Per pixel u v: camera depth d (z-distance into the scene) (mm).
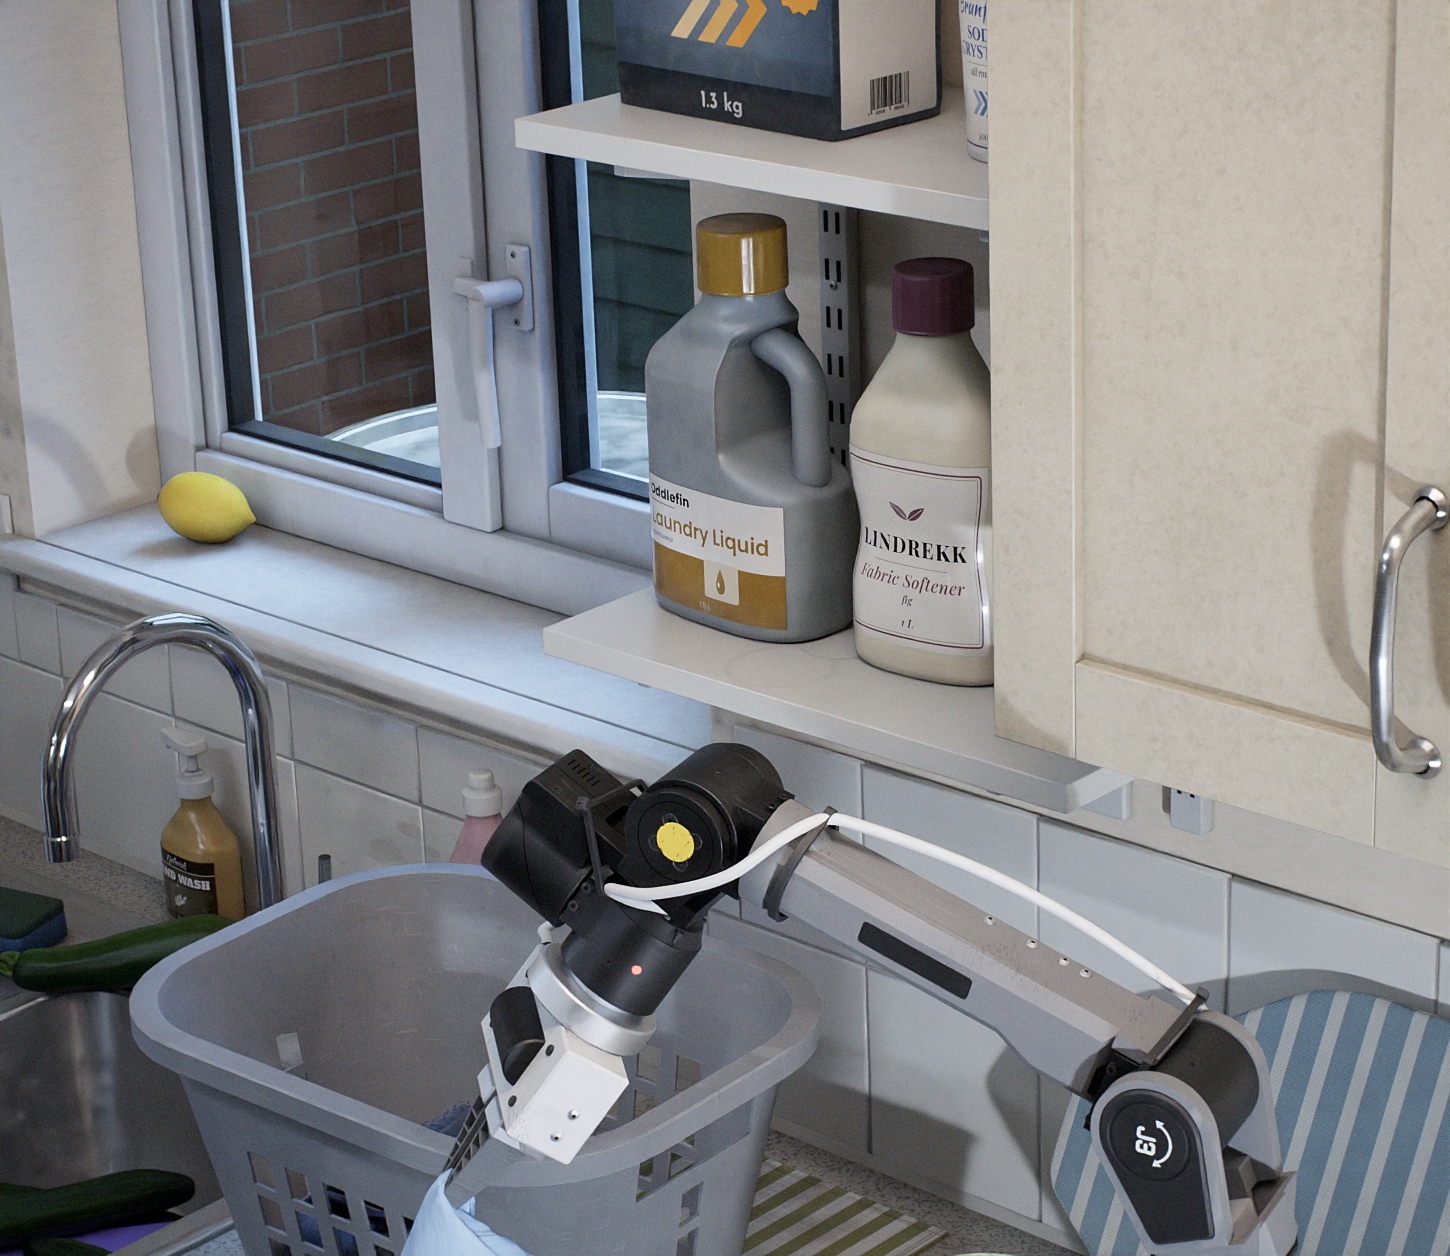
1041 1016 1716
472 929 2465
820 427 2223
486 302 2764
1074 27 1775
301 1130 2208
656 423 2280
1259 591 1799
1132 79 1767
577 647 2287
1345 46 1677
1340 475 1746
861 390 2369
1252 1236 1696
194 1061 2221
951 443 2126
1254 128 1725
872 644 2207
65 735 2568
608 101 2232
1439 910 2159
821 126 2100
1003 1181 2468
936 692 2173
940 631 2169
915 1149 2520
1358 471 1738
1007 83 1811
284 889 2758
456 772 2759
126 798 3082
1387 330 1704
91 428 3106
